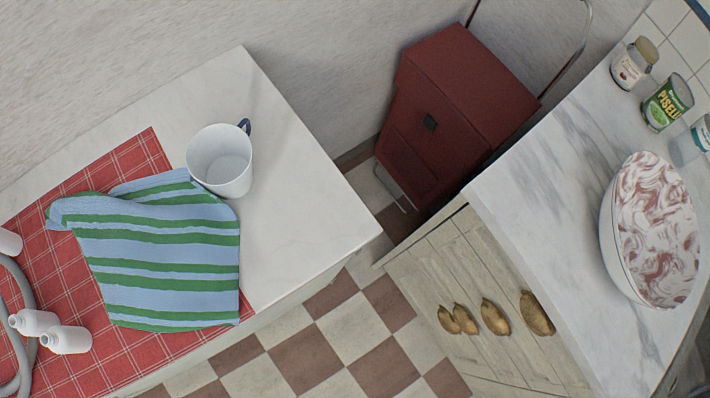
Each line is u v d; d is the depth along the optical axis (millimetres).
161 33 468
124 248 413
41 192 480
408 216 1359
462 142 806
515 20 844
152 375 514
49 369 374
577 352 354
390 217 1359
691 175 435
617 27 567
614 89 510
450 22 956
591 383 339
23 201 474
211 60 567
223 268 427
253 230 457
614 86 513
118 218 437
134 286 393
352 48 790
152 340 399
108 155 502
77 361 382
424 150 1007
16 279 408
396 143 1111
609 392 311
